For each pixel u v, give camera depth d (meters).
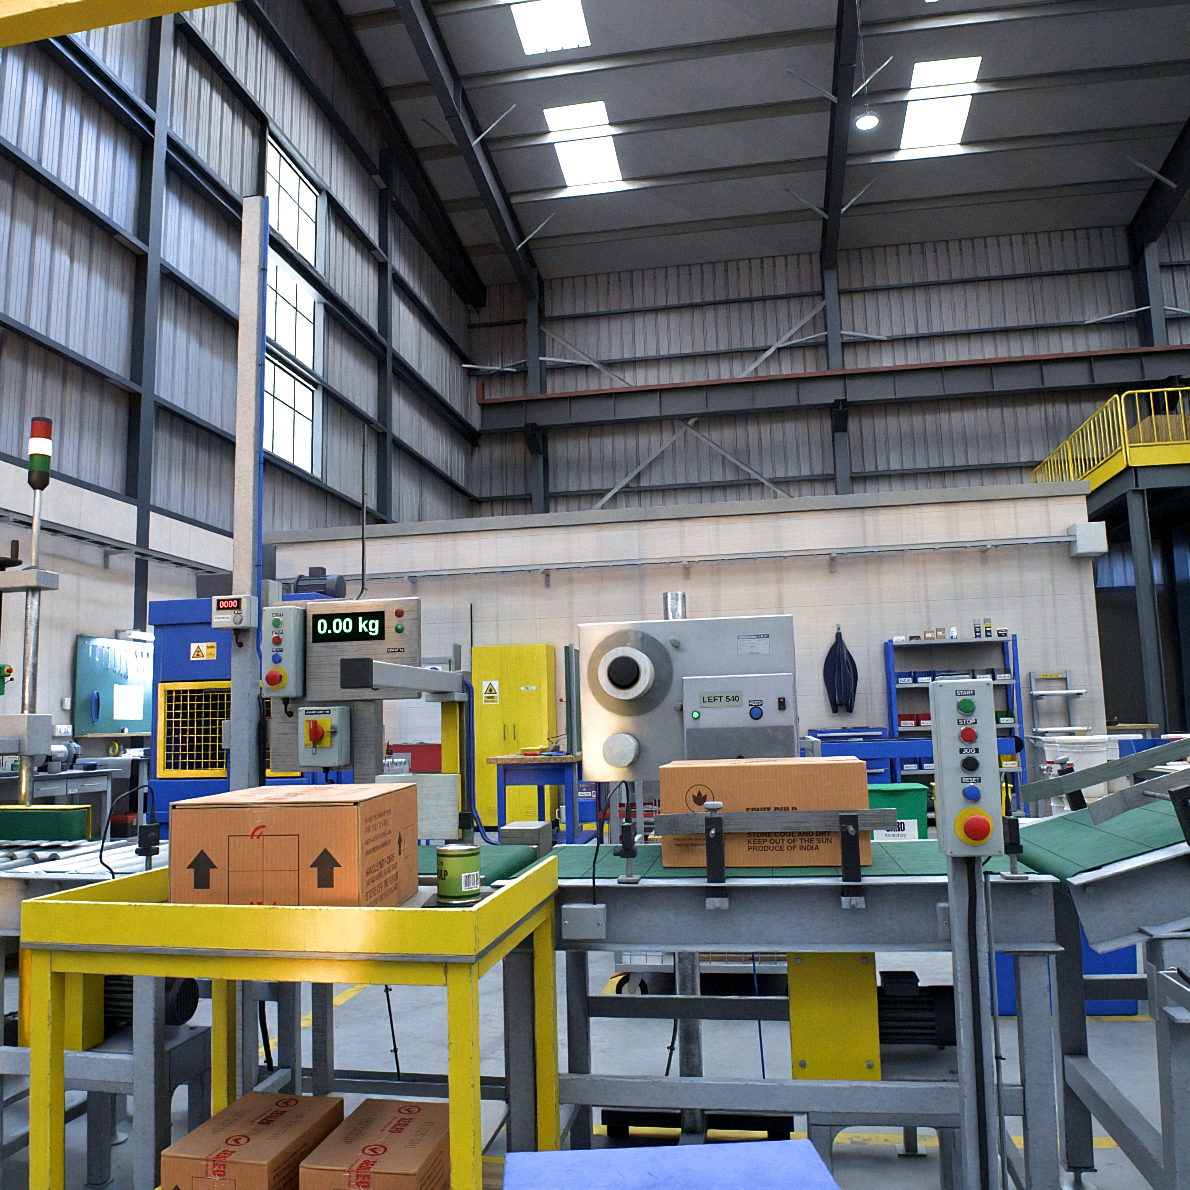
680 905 1.843
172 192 10.428
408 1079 2.710
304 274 13.287
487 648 10.382
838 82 15.548
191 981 2.173
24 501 7.813
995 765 1.568
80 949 1.415
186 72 10.807
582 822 9.983
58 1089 1.428
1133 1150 1.753
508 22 14.614
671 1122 2.558
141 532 9.338
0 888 2.063
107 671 8.657
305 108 13.796
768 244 20.217
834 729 9.544
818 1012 1.818
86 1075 1.944
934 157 17.296
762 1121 2.518
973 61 15.353
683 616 2.595
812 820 1.914
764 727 2.318
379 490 15.876
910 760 9.765
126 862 2.247
